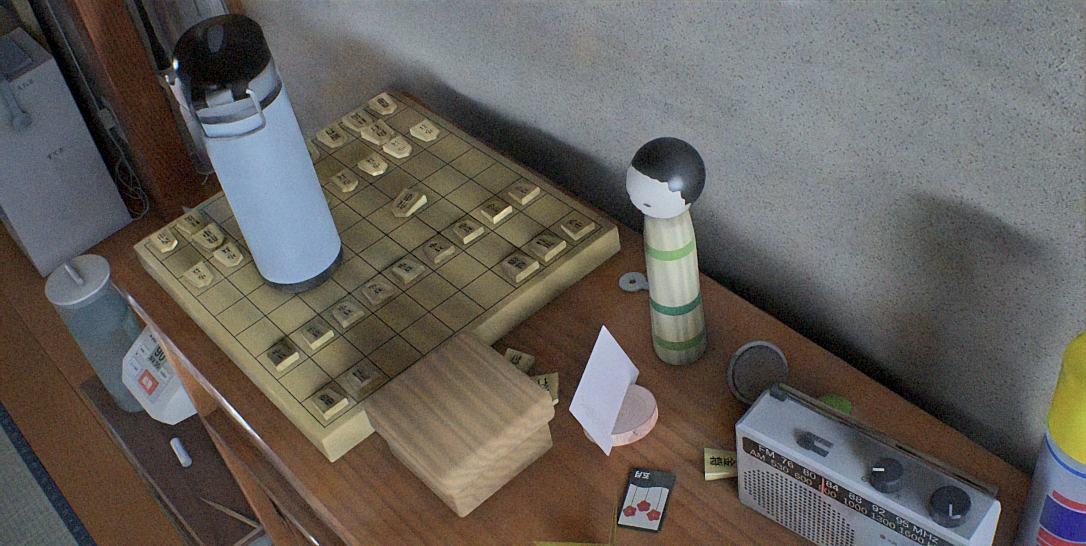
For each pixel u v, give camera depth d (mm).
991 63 708
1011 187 754
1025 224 762
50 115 2732
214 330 1041
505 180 1136
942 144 781
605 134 1112
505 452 882
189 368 1058
